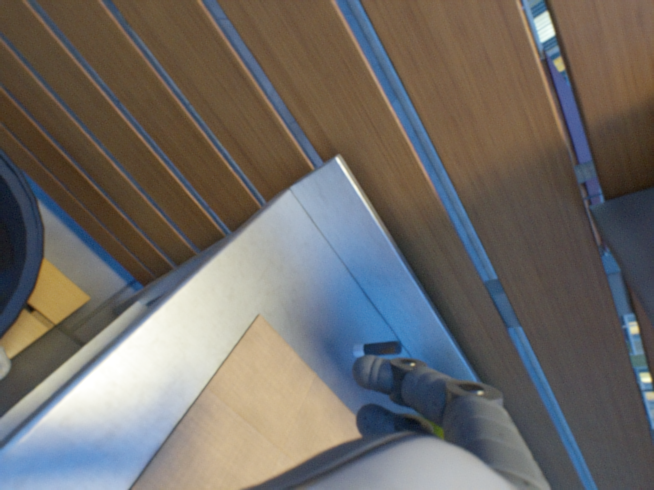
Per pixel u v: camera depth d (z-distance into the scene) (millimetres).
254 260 325
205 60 375
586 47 236
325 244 432
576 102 264
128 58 418
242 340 281
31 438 165
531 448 618
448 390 86
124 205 663
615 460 536
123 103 475
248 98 384
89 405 188
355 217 391
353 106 339
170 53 388
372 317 471
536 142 290
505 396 547
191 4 339
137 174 575
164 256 743
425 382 97
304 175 423
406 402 103
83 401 187
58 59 472
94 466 181
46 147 646
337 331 397
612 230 259
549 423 545
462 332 490
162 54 393
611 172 280
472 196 348
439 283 446
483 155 317
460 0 249
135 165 560
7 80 557
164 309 241
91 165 619
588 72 245
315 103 354
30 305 712
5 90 588
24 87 550
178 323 246
